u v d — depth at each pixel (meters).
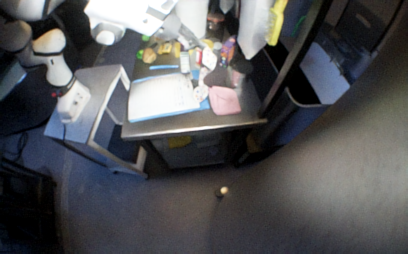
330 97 0.543
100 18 0.218
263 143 0.912
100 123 1.582
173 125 0.566
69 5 1.440
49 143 1.440
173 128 0.560
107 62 2.083
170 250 1.055
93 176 1.310
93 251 0.959
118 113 1.641
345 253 0.054
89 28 2.158
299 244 0.117
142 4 0.231
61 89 0.466
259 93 0.831
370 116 0.092
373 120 0.086
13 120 1.111
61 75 0.431
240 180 0.771
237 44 0.657
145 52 0.667
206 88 0.617
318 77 0.597
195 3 0.590
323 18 0.188
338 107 0.196
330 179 0.126
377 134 0.075
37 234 0.864
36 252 0.722
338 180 0.111
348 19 1.293
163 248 1.060
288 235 0.147
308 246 0.102
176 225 1.162
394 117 0.055
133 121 0.571
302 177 0.193
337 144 0.143
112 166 1.156
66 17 1.736
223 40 0.824
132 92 0.631
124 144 1.140
